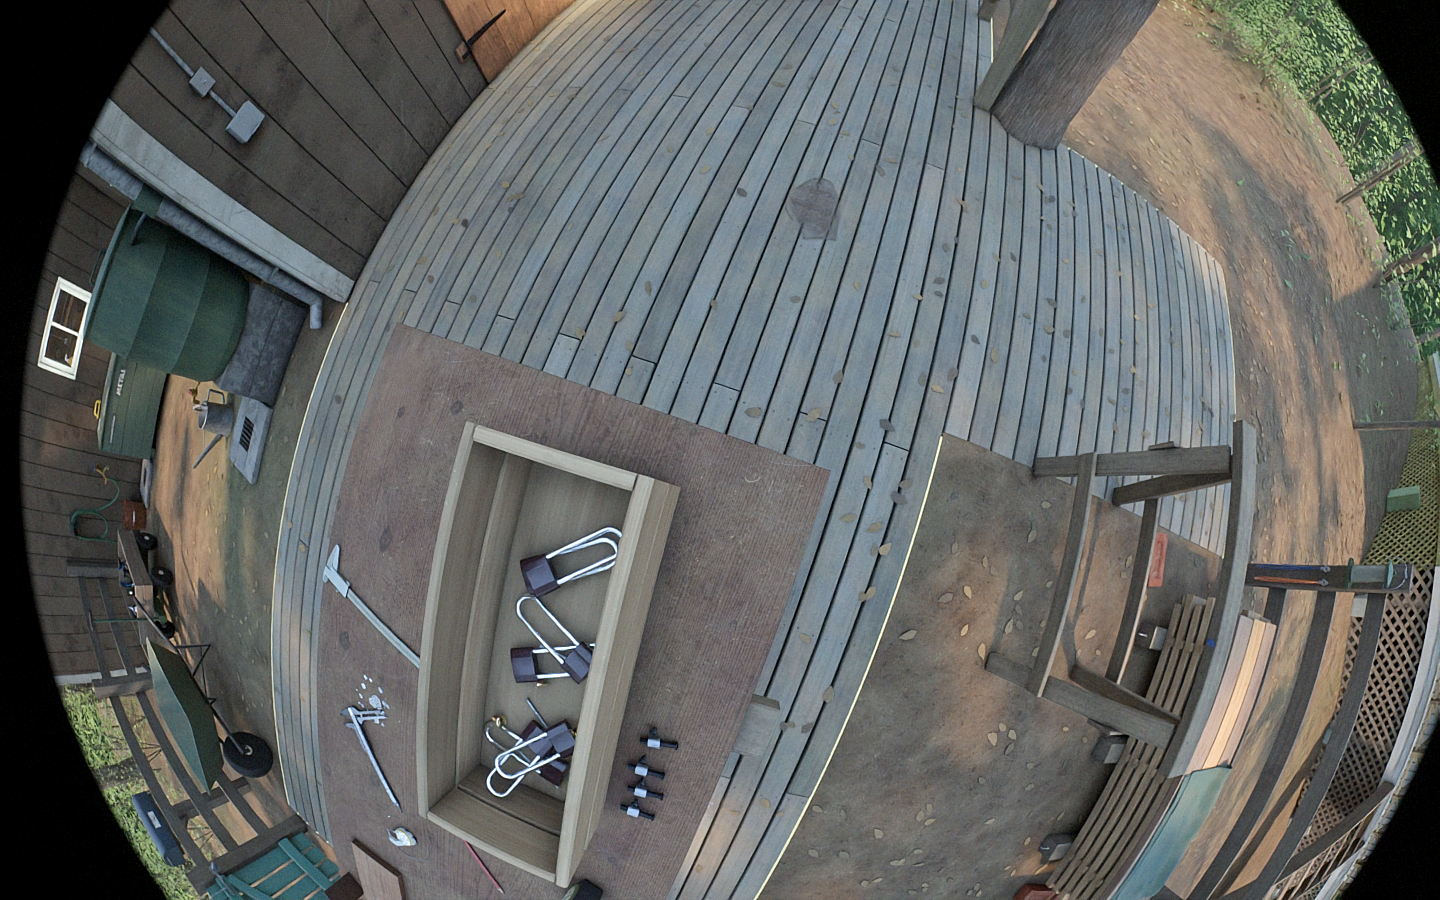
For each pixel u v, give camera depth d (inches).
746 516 22.04
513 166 58.71
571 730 18.69
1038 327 56.17
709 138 59.51
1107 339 56.34
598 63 62.33
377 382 22.67
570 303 55.55
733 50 62.79
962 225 58.05
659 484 16.30
